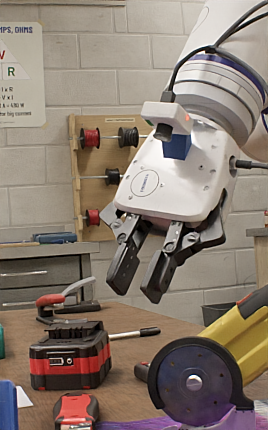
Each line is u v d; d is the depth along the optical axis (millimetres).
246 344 501
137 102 3551
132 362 854
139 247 633
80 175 3416
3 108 3343
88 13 3505
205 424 501
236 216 3671
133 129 3419
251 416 489
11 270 2613
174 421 560
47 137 3402
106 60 3517
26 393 705
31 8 3419
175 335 1060
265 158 880
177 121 587
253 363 497
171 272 594
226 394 496
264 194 3728
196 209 593
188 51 671
